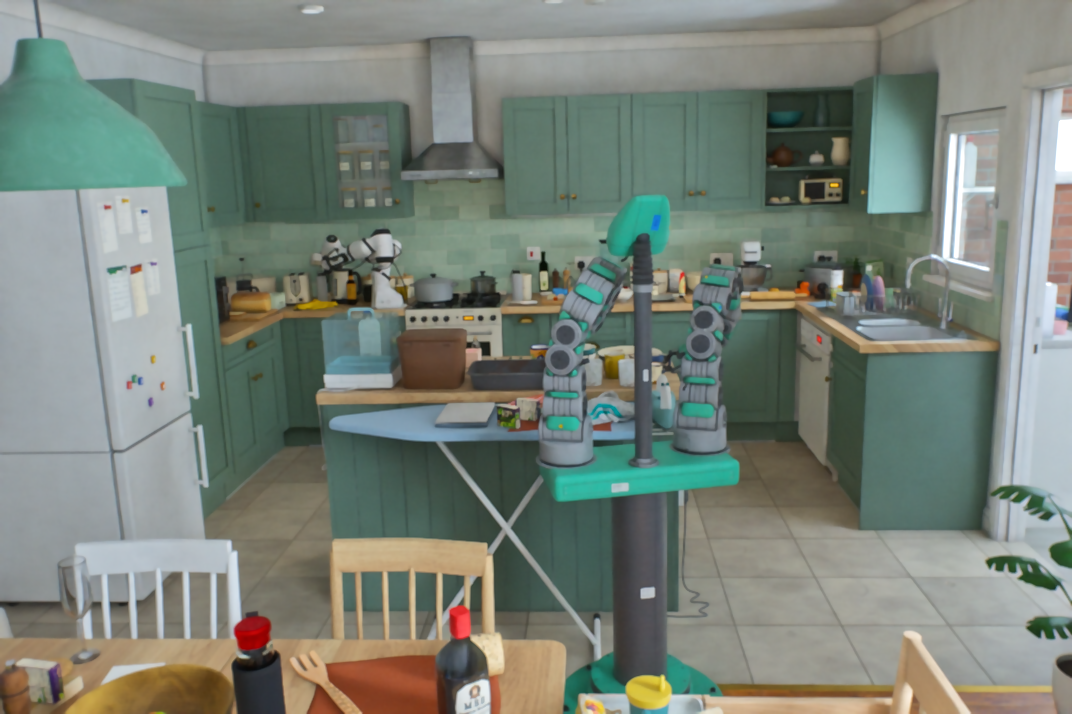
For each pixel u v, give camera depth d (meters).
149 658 1.839
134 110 3.819
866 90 4.763
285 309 5.538
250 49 5.667
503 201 5.849
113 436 3.464
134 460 3.551
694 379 2.682
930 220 4.739
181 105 4.242
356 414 3.182
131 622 2.130
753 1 4.519
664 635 2.729
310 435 5.710
